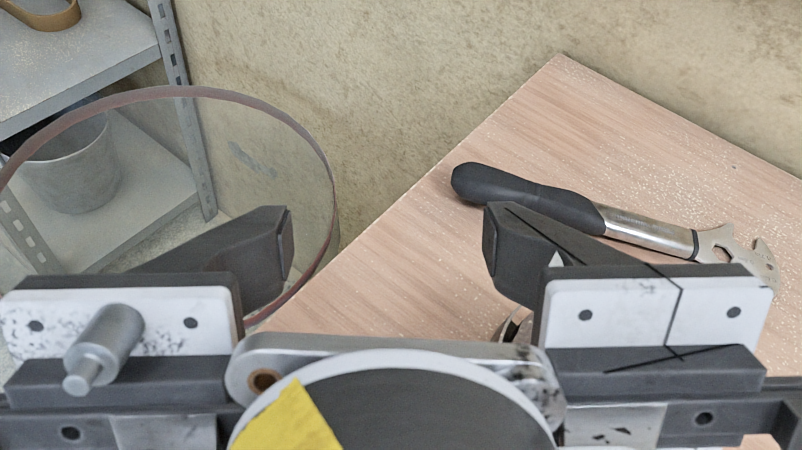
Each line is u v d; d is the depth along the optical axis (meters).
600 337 0.113
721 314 0.111
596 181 0.466
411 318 0.372
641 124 0.515
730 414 0.109
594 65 0.563
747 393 0.109
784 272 0.431
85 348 0.095
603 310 0.110
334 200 0.780
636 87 0.550
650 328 0.112
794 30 0.441
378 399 0.075
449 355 0.093
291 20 0.812
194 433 0.102
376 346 0.093
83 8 1.030
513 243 0.159
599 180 0.467
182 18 0.994
